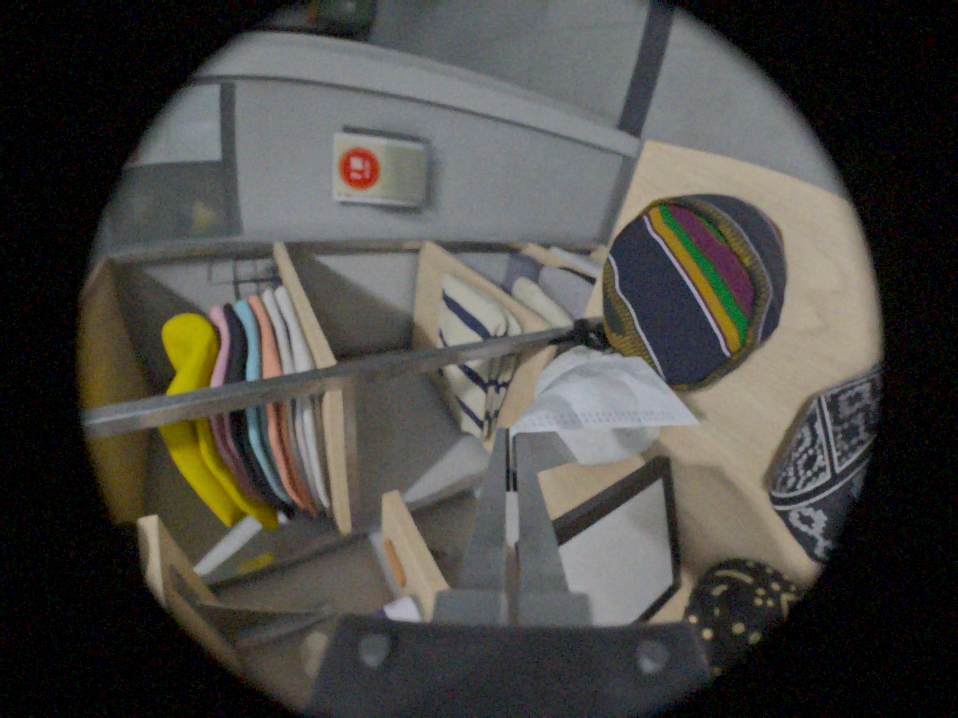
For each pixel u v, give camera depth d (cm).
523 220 113.3
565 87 141.9
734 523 40.7
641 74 113.7
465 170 93.3
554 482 68.9
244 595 49.0
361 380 42.4
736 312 28.9
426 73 73.2
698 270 30.8
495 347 52.7
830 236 28.4
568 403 19.8
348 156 74.8
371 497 69.3
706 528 44.0
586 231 132.3
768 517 37.1
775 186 31.7
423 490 73.1
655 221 33.2
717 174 36.3
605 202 129.2
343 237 85.8
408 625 7.0
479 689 5.8
